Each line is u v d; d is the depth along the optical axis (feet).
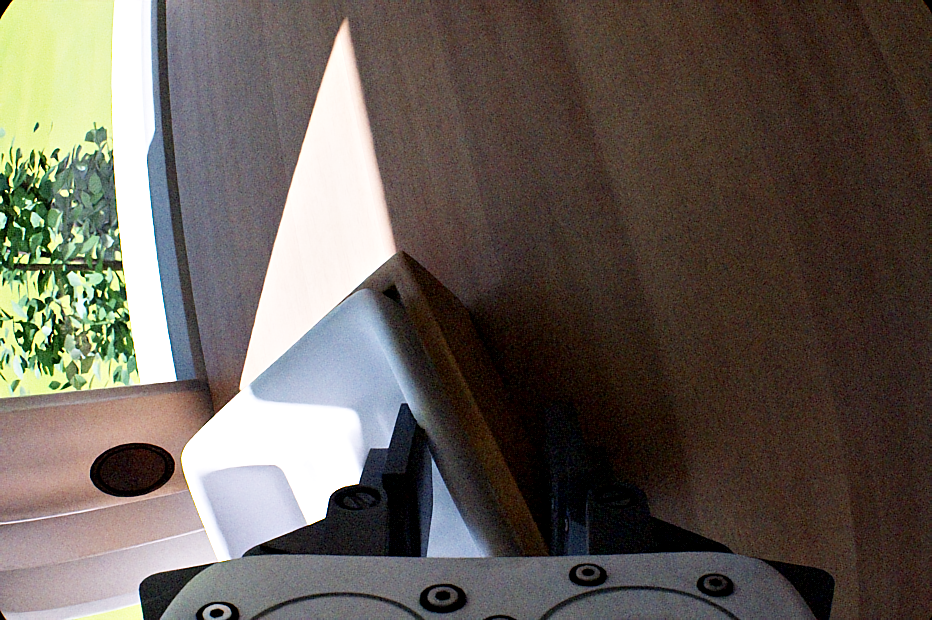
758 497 0.537
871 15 0.454
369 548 0.387
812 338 0.510
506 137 0.672
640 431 0.601
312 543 0.421
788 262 0.520
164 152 1.073
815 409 0.509
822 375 0.505
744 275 0.542
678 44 0.564
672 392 0.583
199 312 0.993
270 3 0.888
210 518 0.726
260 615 0.285
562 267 0.642
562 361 0.645
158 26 1.108
